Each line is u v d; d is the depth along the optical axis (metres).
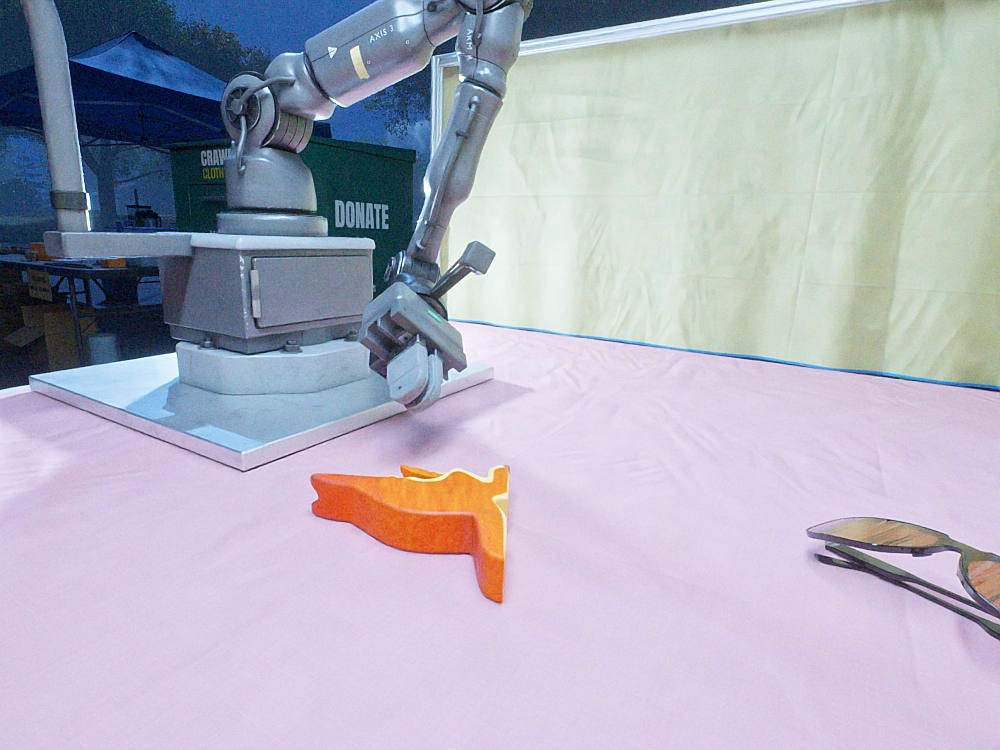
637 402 0.727
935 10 0.817
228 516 0.405
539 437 0.587
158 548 0.362
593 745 0.232
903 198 0.879
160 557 0.352
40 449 0.511
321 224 0.690
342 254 0.711
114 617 0.297
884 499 0.469
